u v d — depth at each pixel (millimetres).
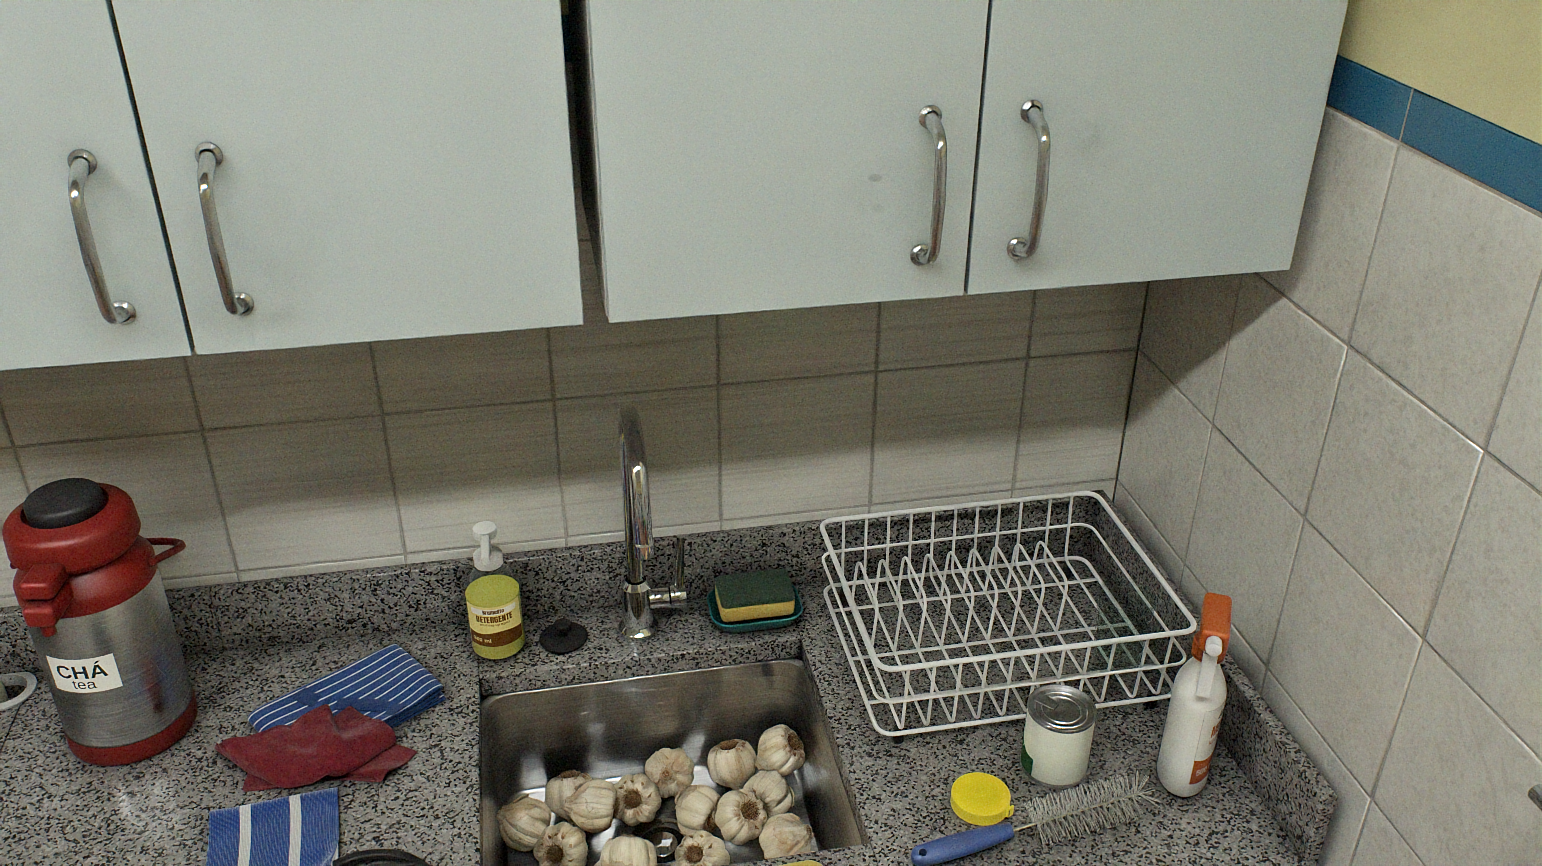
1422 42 1114
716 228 1146
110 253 1054
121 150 1017
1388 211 1180
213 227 1016
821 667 1606
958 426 1703
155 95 1002
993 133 1153
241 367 1472
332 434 1535
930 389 1666
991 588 1747
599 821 1554
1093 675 1484
